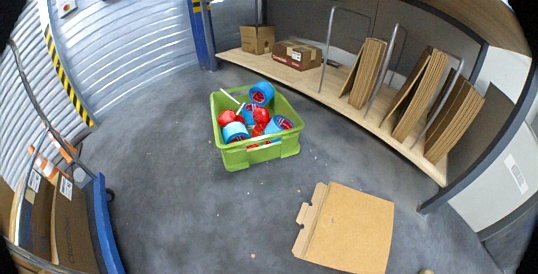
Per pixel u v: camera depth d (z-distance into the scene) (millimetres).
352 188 615
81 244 203
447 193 345
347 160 714
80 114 736
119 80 976
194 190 622
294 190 624
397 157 711
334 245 451
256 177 667
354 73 653
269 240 494
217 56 1290
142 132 874
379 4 632
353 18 852
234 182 651
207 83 1259
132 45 890
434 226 421
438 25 399
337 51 1141
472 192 319
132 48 907
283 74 927
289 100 1045
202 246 470
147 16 821
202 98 1095
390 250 413
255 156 662
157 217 526
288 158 730
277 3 1218
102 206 374
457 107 296
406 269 339
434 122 514
